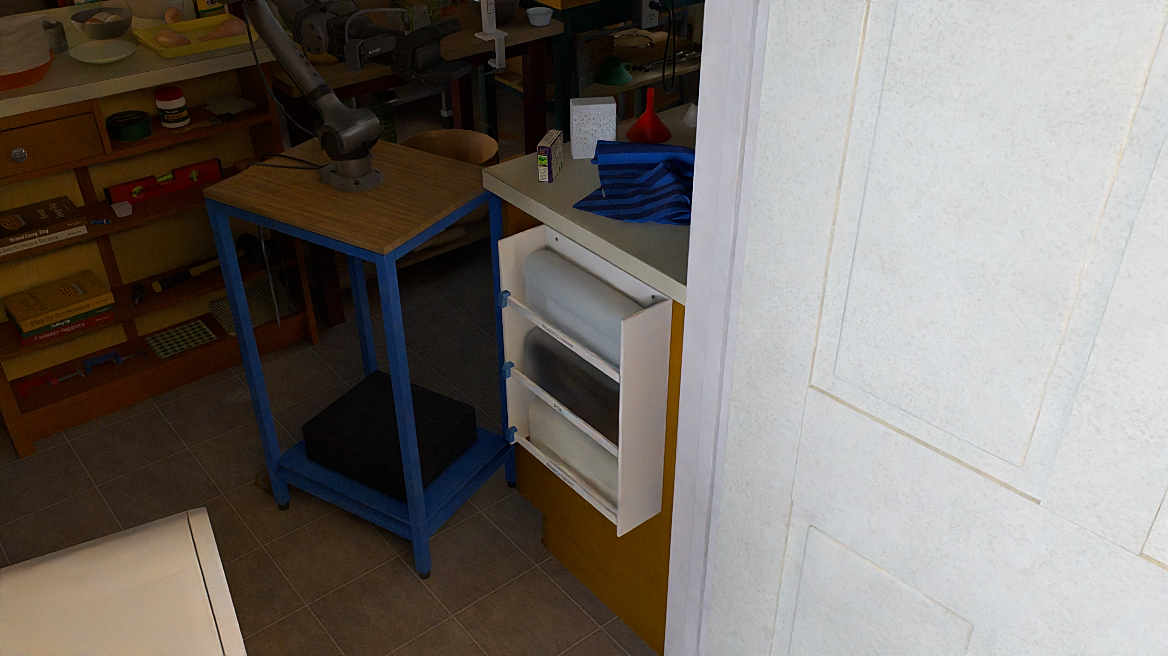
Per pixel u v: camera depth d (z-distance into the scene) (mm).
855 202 1096
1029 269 975
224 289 2964
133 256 2748
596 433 1753
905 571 1259
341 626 2150
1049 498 1058
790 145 1120
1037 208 946
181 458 2606
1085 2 848
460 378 2897
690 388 1493
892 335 1123
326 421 2333
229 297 2113
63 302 2543
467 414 2357
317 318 3165
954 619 1224
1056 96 894
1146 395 940
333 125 1907
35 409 2577
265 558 2314
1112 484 1000
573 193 1832
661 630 2040
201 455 2616
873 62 1015
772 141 1136
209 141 2745
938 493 1162
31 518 2427
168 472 2561
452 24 1716
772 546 1415
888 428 1178
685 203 1752
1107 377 960
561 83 3293
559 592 2227
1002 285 1002
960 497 1141
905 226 1056
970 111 956
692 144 2020
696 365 1461
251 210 1931
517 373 1905
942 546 1189
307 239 1887
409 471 2080
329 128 1909
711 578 1632
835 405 1224
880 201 1066
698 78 5020
